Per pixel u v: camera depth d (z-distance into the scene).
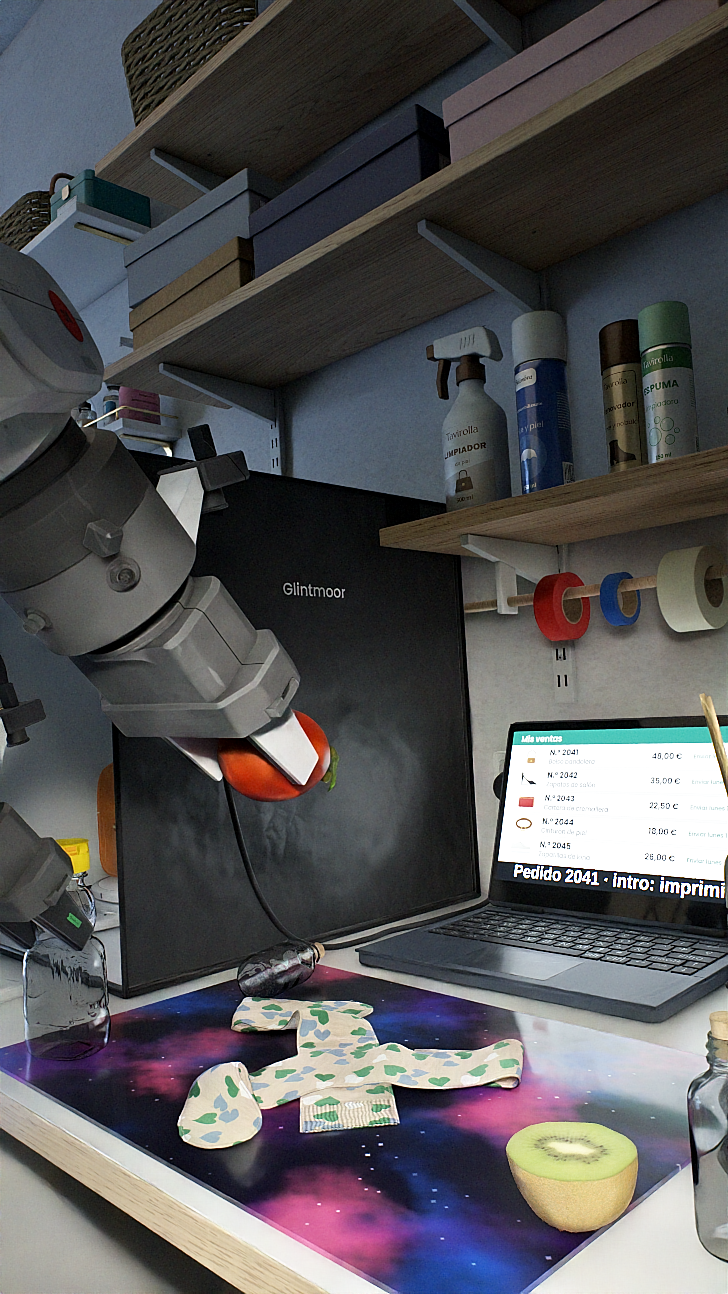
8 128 2.291
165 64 1.369
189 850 0.894
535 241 1.072
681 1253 0.413
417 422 1.313
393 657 1.112
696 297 1.019
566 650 1.122
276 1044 0.691
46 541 0.396
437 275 1.144
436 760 1.151
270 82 1.266
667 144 0.893
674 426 0.859
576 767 1.040
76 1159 0.561
